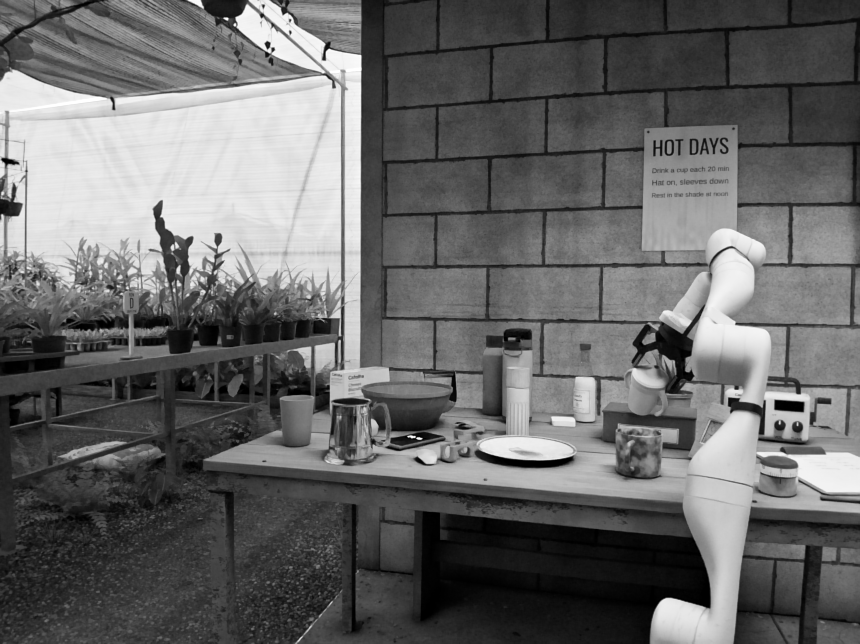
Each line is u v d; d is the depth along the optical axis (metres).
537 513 1.067
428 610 2.087
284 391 6.019
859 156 1.904
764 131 1.976
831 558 1.969
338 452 1.209
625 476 1.145
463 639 1.906
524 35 2.165
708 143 2.021
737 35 1.984
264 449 1.324
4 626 1.901
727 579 0.815
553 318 2.177
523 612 2.077
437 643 1.882
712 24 2.002
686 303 1.209
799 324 1.973
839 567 1.963
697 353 0.918
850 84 1.901
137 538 2.682
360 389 1.731
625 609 2.094
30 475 2.573
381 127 2.311
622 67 2.084
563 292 2.164
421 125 2.275
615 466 1.217
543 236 2.175
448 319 2.276
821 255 1.947
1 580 2.209
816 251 1.951
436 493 1.113
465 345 2.263
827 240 1.940
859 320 1.924
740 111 1.993
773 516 0.965
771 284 1.991
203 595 2.165
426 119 2.269
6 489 2.445
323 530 2.816
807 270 1.960
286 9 2.768
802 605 1.614
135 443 3.221
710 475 0.858
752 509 0.973
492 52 2.197
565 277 2.161
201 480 3.567
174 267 3.038
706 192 2.029
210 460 1.231
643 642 1.879
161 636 1.887
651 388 1.287
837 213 1.929
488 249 2.227
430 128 2.266
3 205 4.405
